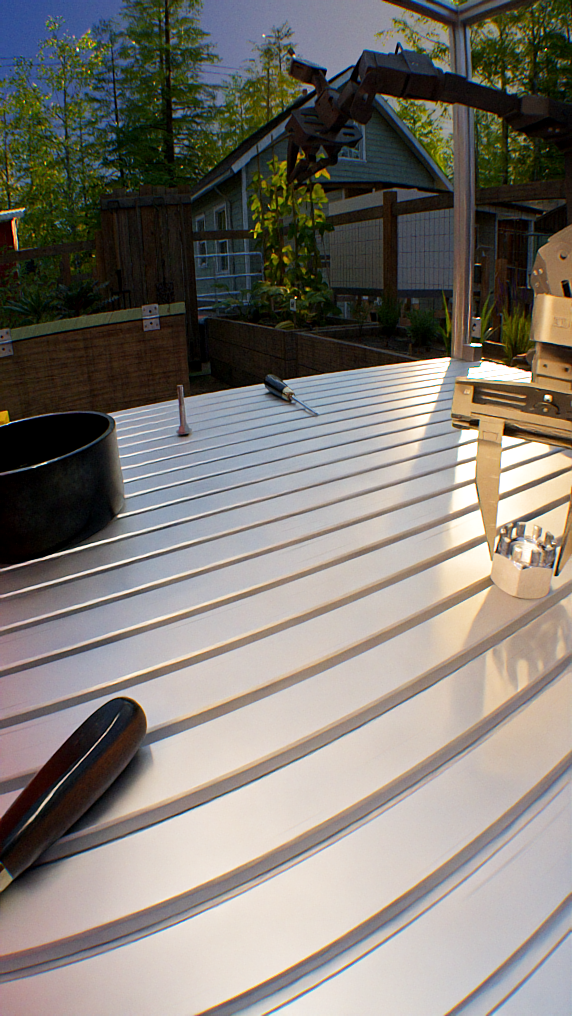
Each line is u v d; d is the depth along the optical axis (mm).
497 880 161
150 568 390
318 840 196
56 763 194
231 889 180
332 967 150
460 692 255
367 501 478
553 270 323
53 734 240
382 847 182
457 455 579
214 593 356
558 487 482
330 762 223
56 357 1166
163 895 167
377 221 3809
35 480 388
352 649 300
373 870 173
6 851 161
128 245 4393
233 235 4839
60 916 156
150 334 1254
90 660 294
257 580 368
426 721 240
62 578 381
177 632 318
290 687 270
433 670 274
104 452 447
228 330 4361
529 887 155
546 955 130
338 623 318
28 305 3465
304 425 715
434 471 545
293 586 359
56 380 1183
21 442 541
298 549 405
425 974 134
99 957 143
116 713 218
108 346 1216
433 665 276
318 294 3624
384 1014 124
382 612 325
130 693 269
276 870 188
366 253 4050
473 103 584
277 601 343
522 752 213
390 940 147
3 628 324
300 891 168
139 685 275
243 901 165
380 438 647
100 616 335
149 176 25203
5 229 6655
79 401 1226
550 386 310
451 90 556
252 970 141
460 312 1153
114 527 457
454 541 400
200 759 228
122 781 216
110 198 4173
